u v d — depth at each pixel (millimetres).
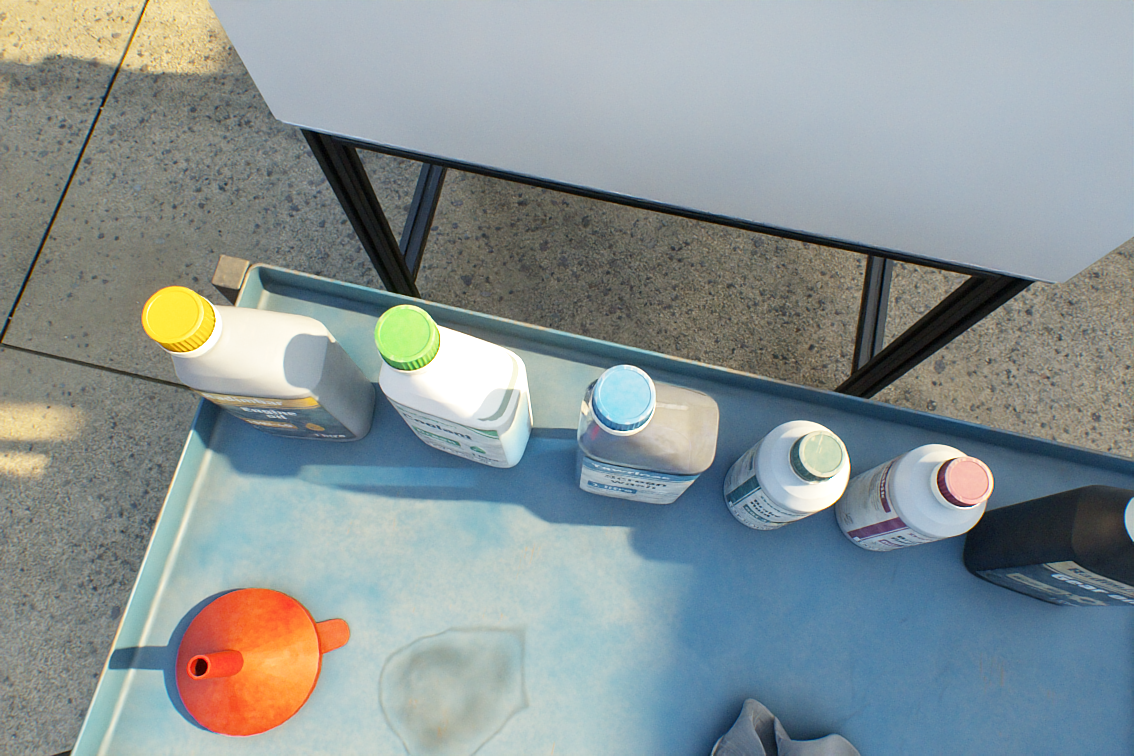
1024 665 723
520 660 715
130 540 1576
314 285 779
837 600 734
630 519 749
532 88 793
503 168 963
